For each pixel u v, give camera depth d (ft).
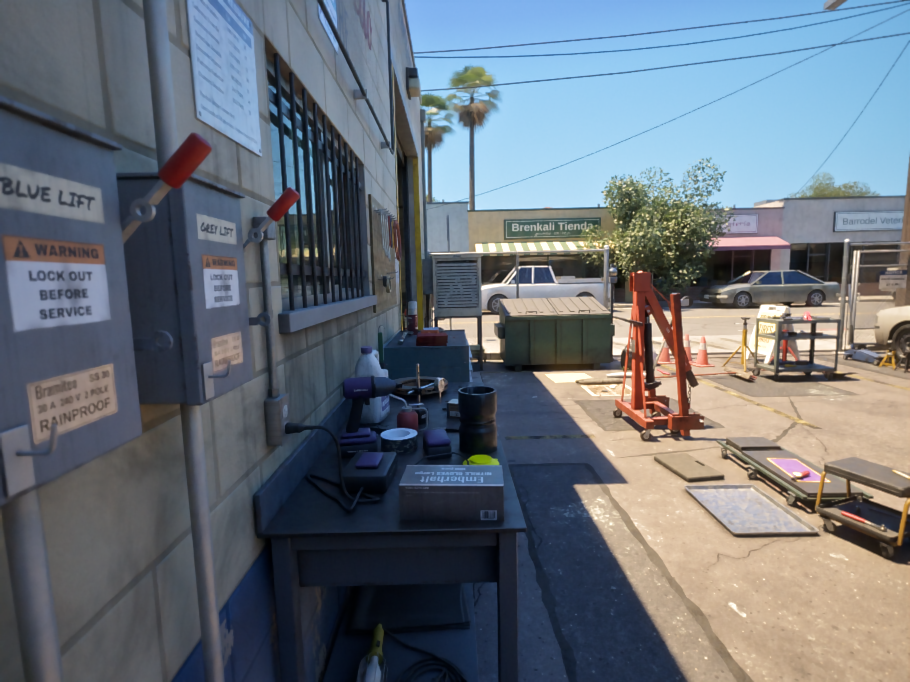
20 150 1.284
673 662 5.946
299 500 4.085
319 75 5.693
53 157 1.390
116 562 2.120
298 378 4.658
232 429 3.258
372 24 9.886
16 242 1.264
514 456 12.921
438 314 24.706
